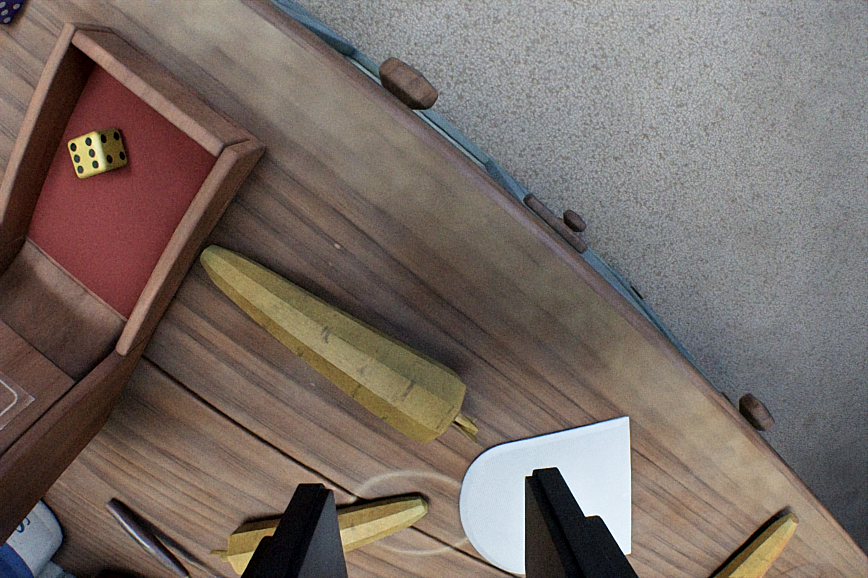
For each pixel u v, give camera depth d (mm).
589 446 215
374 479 230
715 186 1020
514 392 206
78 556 291
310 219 177
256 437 225
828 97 911
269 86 158
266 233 180
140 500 251
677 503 236
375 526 220
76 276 183
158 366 210
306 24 524
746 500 236
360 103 160
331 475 230
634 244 1086
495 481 225
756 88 922
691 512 239
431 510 238
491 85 959
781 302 1133
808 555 266
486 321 192
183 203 169
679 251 1088
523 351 197
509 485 226
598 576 60
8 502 122
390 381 172
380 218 177
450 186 171
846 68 878
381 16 908
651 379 202
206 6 146
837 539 260
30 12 144
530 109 975
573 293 186
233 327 197
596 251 1097
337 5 899
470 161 177
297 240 181
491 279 185
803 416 1292
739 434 215
